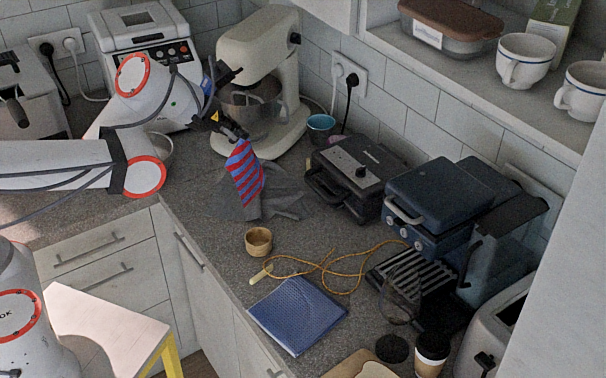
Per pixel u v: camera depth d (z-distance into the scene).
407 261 1.319
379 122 1.649
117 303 1.756
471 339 1.026
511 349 0.597
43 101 1.491
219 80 1.042
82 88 1.932
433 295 1.235
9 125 1.475
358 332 1.215
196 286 1.757
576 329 0.511
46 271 1.540
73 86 1.911
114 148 0.886
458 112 1.365
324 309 1.241
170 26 1.654
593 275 0.473
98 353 1.178
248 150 1.234
